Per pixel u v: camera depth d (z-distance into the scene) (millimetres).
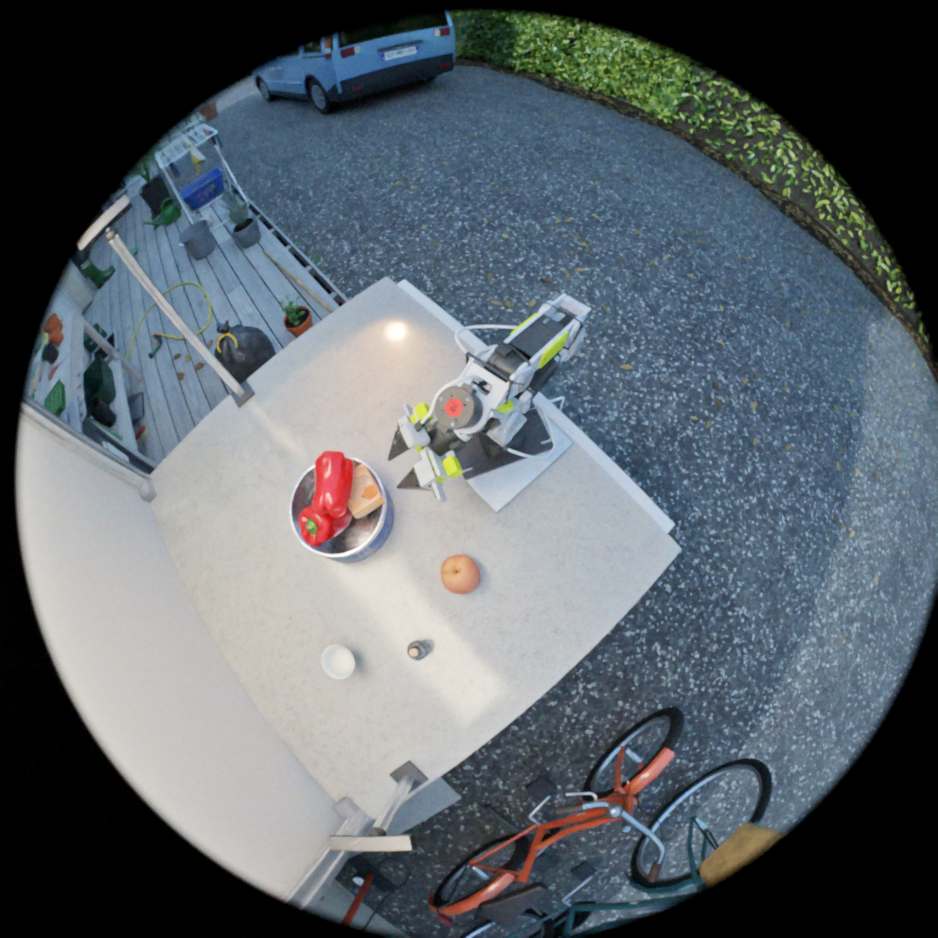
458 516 884
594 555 852
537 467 904
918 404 2040
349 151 2976
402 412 966
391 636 801
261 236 2523
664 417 1945
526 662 782
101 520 618
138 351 2217
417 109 3352
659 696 1514
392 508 868
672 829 1262
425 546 863
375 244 2395
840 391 2034
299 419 966
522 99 3454
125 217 3171
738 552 1714
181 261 2531
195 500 899
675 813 1296
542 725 1494
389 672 775
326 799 647
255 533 872
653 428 1926
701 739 1425
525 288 2225
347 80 2823
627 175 2752
